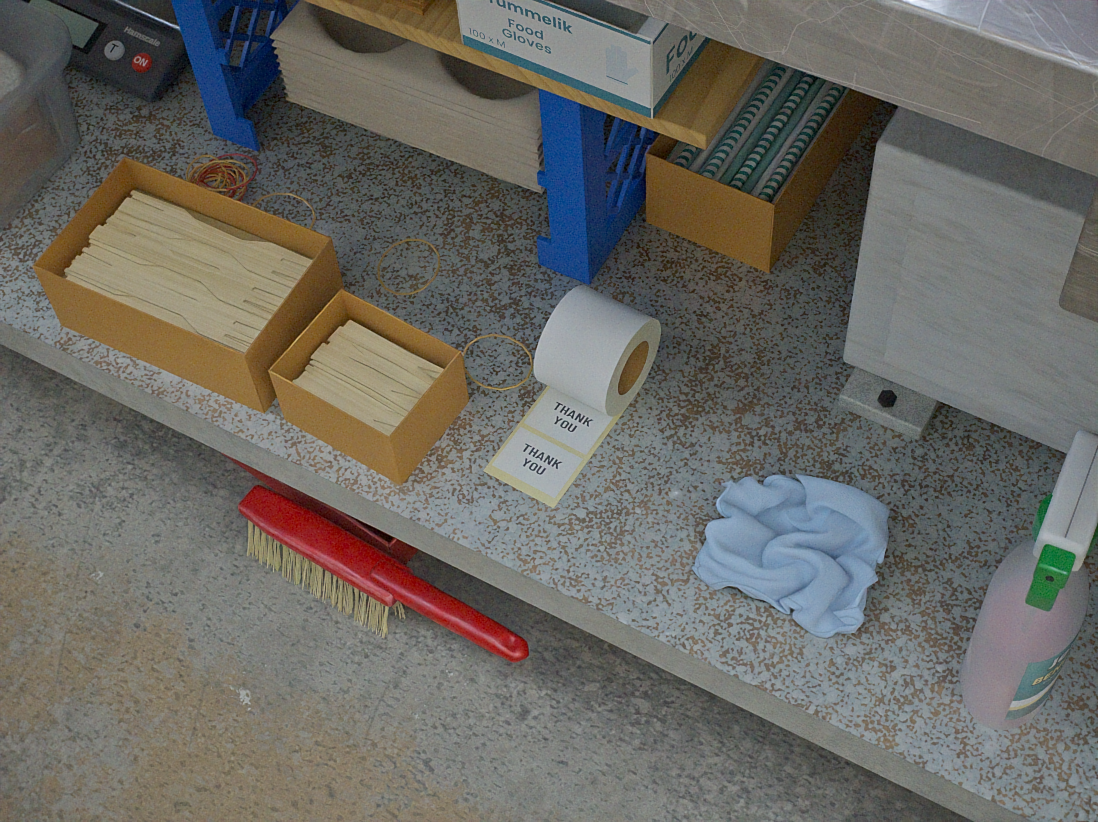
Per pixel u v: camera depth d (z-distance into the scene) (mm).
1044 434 1108
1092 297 590
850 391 1150
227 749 1359
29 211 1296
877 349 1130
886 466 1132
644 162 1238
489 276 1238
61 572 1455
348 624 1413
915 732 1030
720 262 1233
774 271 1226
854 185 1266
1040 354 1044
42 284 1192
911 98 541
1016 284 1005
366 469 1153
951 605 1075
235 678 1392
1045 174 960
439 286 1235
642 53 929
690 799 1315
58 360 1241
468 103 1189
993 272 1009
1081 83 501
